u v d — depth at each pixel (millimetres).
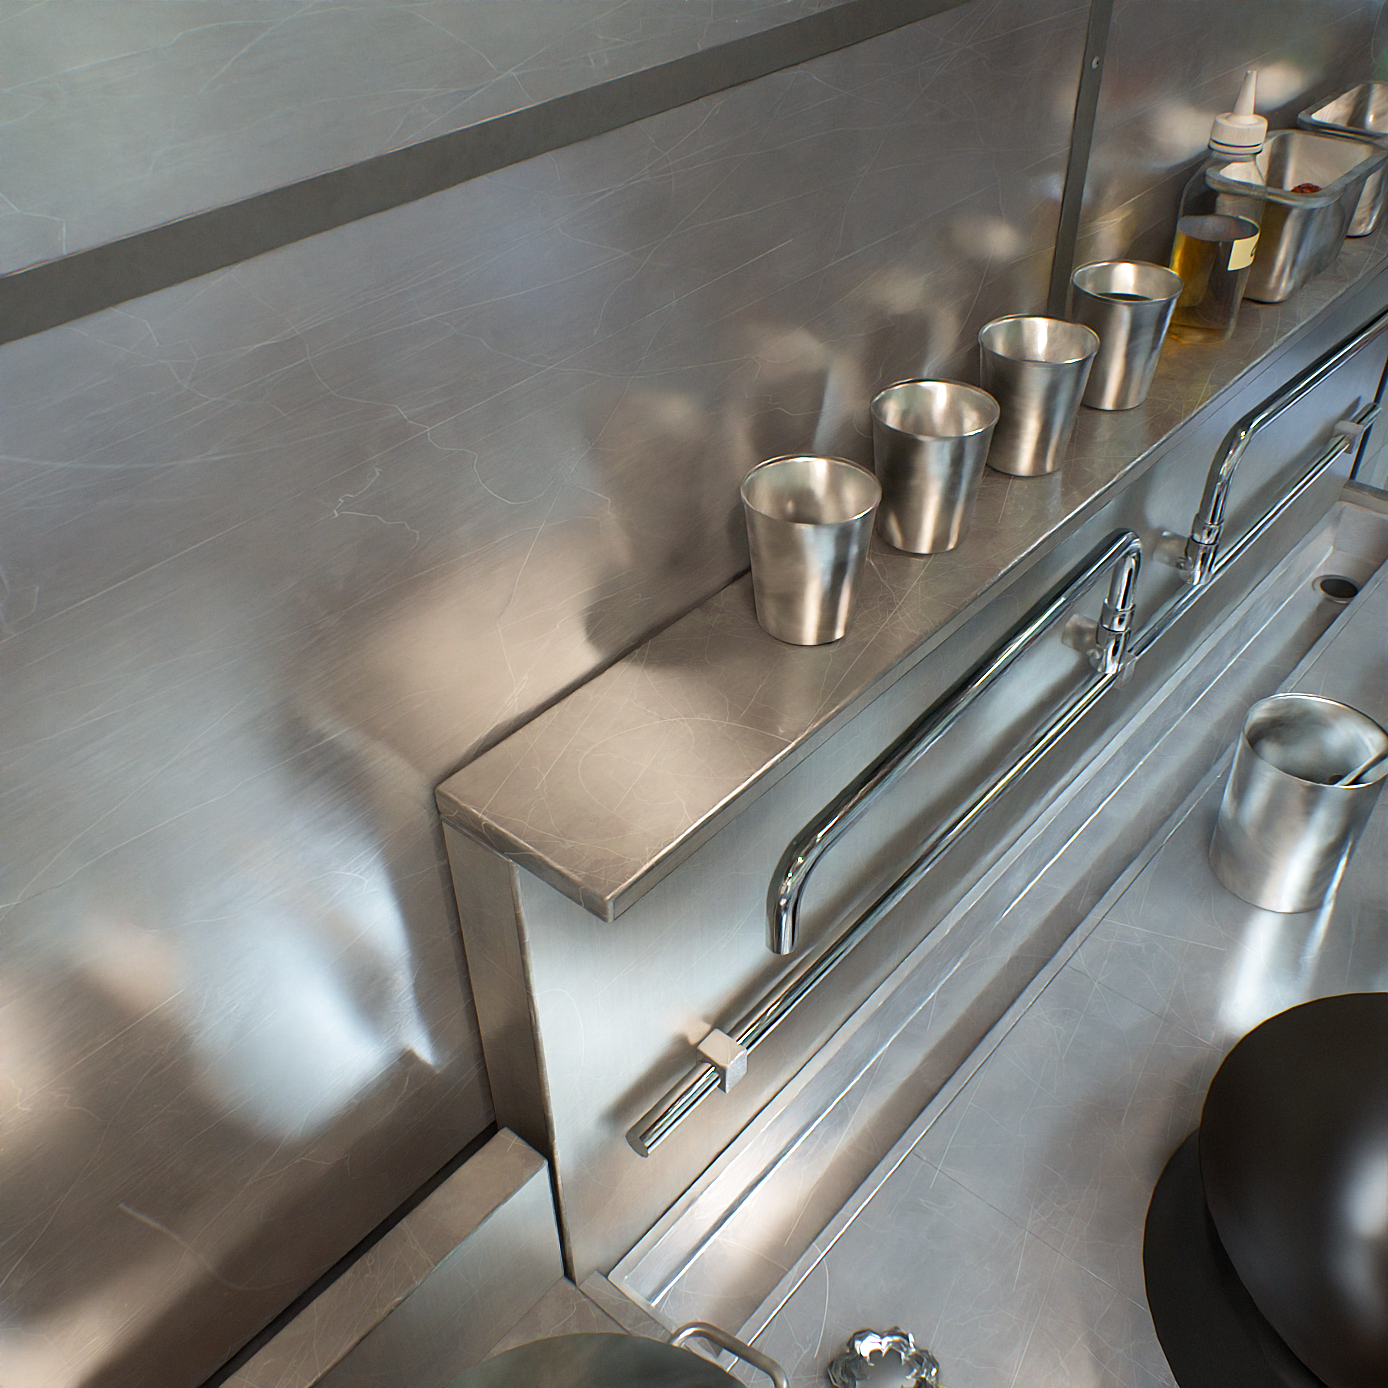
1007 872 1347
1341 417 1696
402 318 598
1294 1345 861
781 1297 1007
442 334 619
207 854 636
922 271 916
